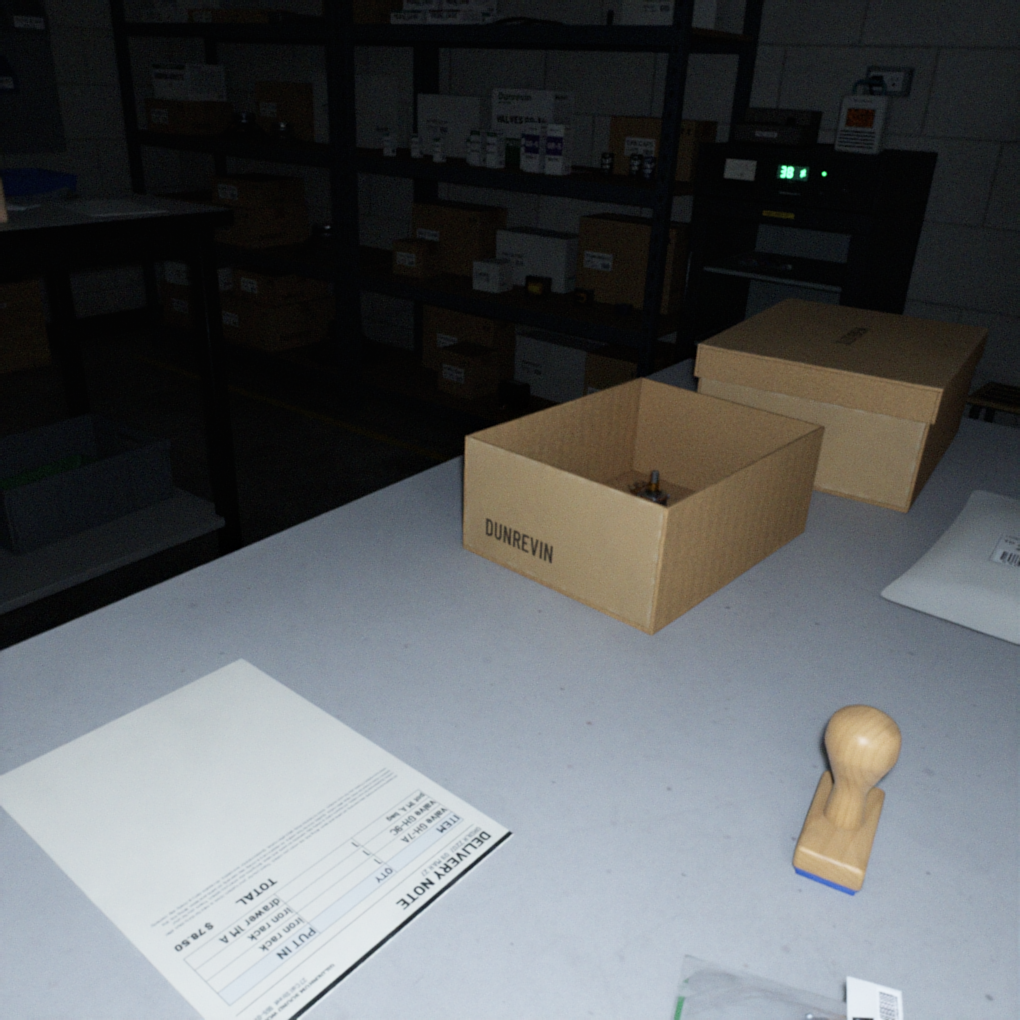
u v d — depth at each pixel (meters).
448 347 3.222
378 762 0.471
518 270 3.085
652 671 0.556
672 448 0.802
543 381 3.209
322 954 0.367
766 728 0.511
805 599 0.644
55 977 0.354
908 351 0.838
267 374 3.754
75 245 1.675
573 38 2.417
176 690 0.518
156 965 0.359
